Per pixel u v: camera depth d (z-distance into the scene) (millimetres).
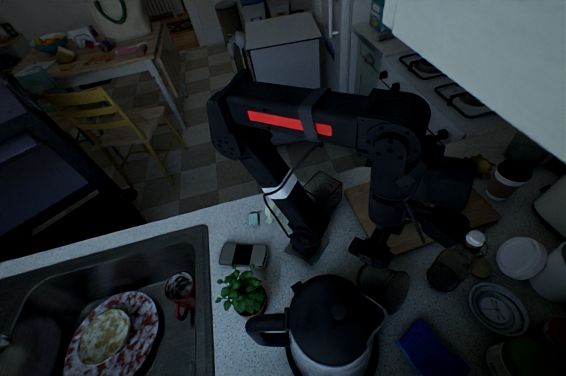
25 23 3271
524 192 709
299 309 384
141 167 2325
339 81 1795
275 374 520
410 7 178
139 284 834
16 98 1090
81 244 773
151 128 1903
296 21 1742
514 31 118
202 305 618
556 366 408
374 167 317
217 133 410
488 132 861
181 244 744
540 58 111
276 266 660
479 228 660
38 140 1043
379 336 540
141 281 825
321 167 2071
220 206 800
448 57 157
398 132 276
